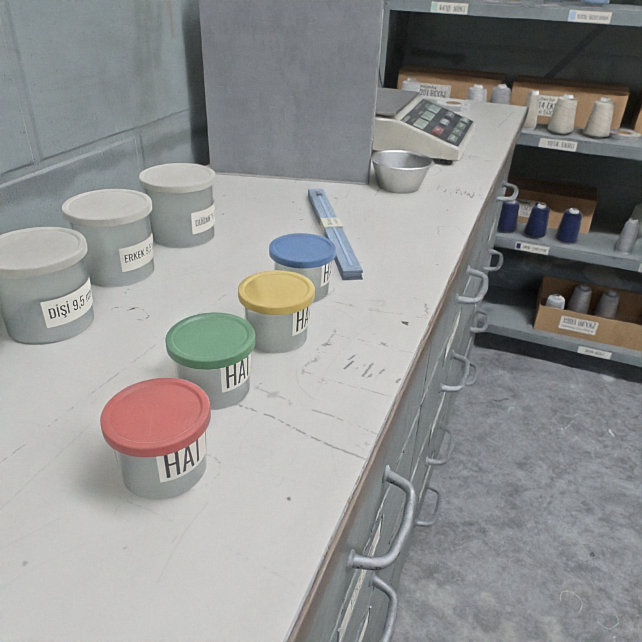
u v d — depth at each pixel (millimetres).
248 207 909
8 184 696
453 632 1258
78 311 581
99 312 631
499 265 1547
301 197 955
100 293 666
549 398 1953
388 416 504
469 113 1537
